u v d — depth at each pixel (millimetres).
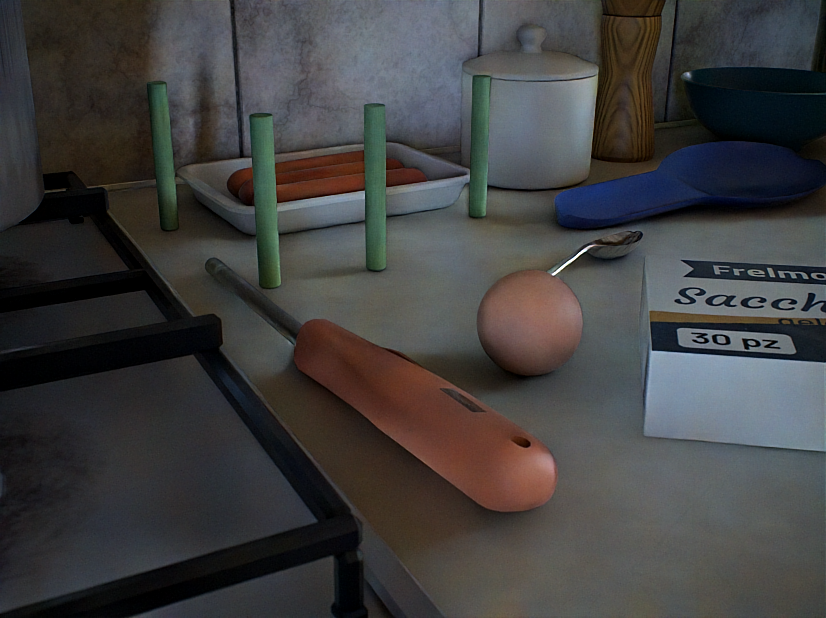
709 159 684
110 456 326
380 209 498
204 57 661
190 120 671
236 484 310
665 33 839
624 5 707
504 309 370
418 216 607
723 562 280
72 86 628
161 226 575
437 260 528
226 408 358
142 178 669
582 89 649
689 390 336
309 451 324
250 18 667
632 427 354
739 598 265
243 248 546
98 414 353
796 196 618
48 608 207
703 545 287
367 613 249
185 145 675
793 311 362
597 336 432
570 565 278
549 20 780
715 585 270
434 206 615
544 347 368
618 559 281
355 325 443
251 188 594
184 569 220
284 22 679
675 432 344
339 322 446
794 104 724
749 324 352
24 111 419
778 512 303
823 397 328
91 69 629
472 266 519
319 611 253
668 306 369
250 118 454
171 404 361
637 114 735
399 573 261
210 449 330
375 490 314
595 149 754
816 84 822
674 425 343
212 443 334
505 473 283
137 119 654
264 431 282
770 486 317
